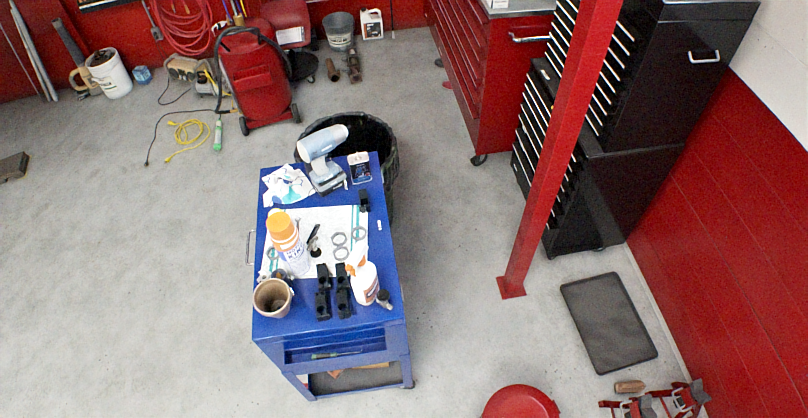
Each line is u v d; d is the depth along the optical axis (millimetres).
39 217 2792
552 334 2189
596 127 1680
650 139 1666
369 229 1474
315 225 1470
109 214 2781
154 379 2100
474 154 2796
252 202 2792
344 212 1516
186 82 3652
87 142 3251
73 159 3139
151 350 2197
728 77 1530
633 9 1331
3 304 2370
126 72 3565
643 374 2030
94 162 3102
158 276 2476
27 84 3634
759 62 1368
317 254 1407
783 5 1217
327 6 3684
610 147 1668
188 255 2561
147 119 3374
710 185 1734
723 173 1646
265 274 1331
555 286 2353
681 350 2061
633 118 1553
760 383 1536
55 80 3678
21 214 2817
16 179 3043
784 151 1329
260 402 2031
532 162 2264
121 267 2521
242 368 2136
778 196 1382
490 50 2123
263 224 1502
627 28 1351
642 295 2290
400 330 1355
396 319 1281
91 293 2413
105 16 3332
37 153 3214
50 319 2309
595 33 1103
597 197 1916
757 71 1385
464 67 2661
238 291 2405
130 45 3594
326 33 3684
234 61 2658
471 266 2452
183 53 3601
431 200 2746
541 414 1593
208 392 2061
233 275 2468
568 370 2071
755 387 1563
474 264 2459
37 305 2366
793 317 1361
